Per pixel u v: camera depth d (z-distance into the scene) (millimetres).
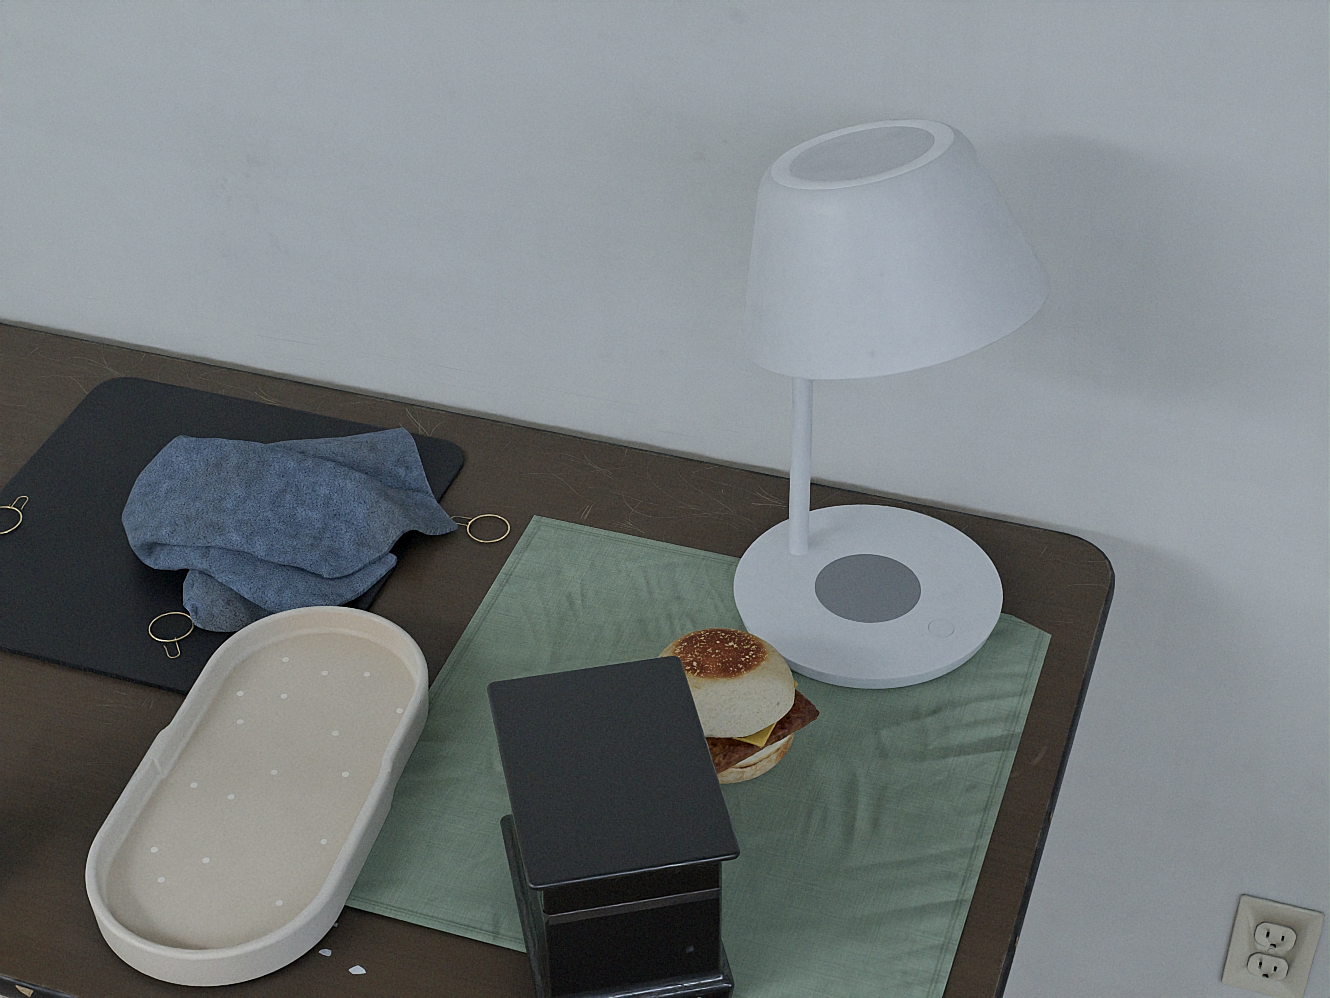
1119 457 1665
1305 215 1498
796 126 1584
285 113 1722
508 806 1450
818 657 1532
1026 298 1376
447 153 1696
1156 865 1905
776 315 1383
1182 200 1521
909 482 1743
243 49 1699
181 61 1725
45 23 1745
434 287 1779
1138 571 1723
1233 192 1505
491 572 1633
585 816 1267
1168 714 1800
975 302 1351
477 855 1418
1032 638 1571
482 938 1365
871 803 1450
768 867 1408
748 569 1606
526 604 1603
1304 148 1469
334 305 1824
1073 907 1968
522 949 1358
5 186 1862
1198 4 1433
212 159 1773
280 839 1412
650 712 1332
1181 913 1930
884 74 1536
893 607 1571
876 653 1534
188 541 1597
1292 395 1585
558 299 1746
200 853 1403
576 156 1660
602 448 1745
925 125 1407
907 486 1746
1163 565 1712
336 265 1798
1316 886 1860
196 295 1867
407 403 1794
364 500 1645
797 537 1608
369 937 1370
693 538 1660
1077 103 1503
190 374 1828
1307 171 1478
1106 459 1670
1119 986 2010
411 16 1632
